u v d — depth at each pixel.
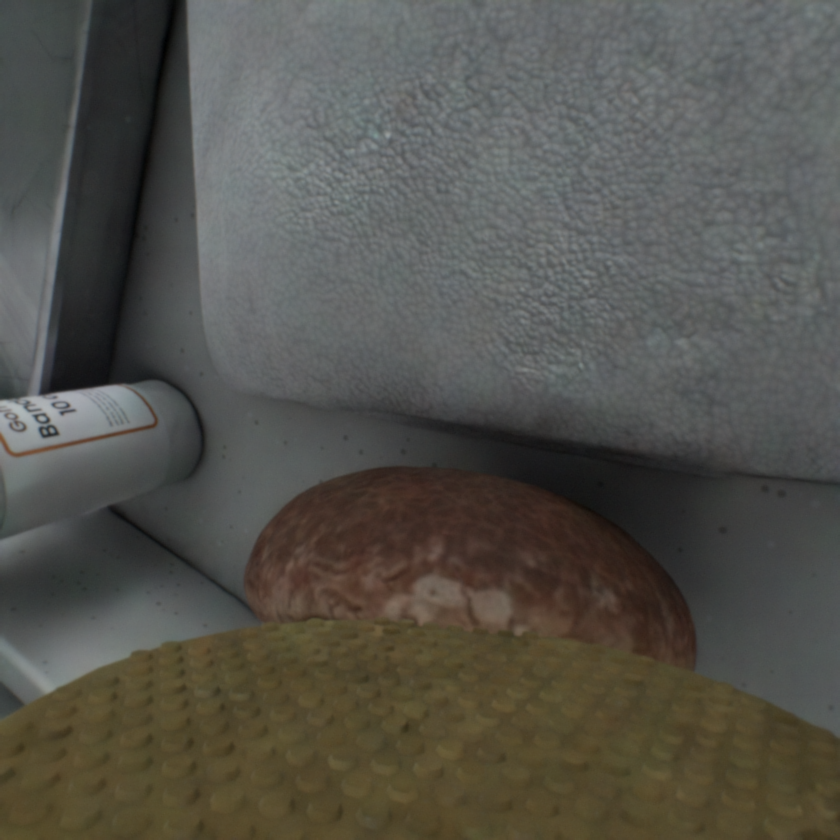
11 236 0.297
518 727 0.073
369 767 0.062
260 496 0.256
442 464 0.216
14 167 0.287
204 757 0.062
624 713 0.079
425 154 0.149
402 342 0.160
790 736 0.075
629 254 0.135
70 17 0.256
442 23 0.143
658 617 0.120
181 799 0.054
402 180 0.152
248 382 0.190
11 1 0.270
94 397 0.232
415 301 0.156
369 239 0.157
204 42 0.181
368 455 0.229
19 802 0.051
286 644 0.093
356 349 0.165
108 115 0.225
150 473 0.243
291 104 0.157
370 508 0.127
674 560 0.187
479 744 0.068
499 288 0.149
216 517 0.270
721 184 0.125
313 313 0.166
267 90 0.160
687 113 0.126
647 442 0.143
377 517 0.124
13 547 0.256
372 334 0.162
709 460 0.139
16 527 0.204
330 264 0.161
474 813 0.054
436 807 0.056
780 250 0.122
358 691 0.079
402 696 0.078
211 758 0.061
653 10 0.126
